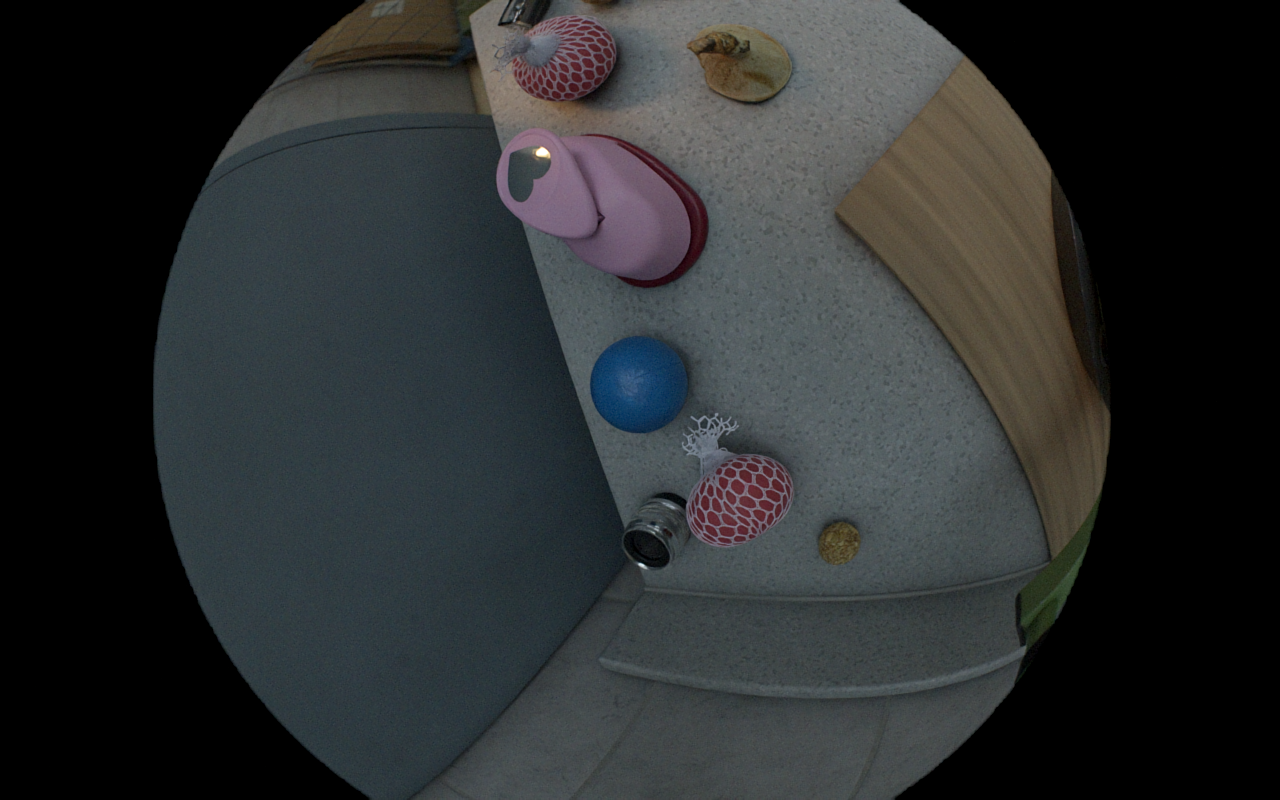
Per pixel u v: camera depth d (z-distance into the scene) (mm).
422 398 309
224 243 156
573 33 196
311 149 210
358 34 653
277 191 191
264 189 180
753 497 255
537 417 414
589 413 369
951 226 182
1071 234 98
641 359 271
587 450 472
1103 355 97
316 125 209
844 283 241
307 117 697
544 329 433
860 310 242
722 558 367
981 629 208
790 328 268
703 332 297
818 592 335
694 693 307
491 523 352
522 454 393
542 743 279
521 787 227
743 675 287
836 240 233
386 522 269
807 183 226
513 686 335
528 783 232
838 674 251
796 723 242
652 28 216
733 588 376
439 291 328
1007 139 125
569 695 334
